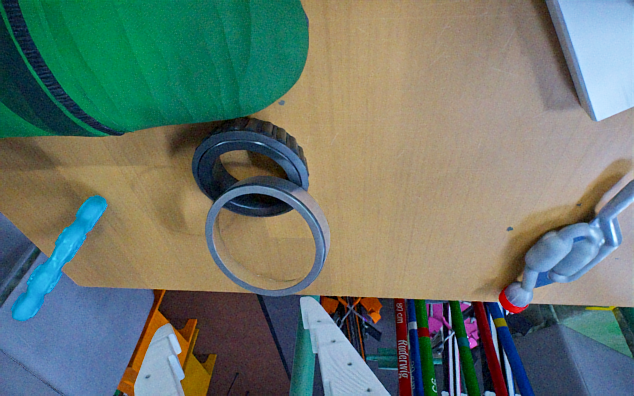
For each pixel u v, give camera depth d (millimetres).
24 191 296
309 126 225
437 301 653
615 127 207
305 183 229
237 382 3137
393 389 2906
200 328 2360
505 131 216
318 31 183
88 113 170
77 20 143
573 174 234
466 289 345
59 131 186
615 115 202
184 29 152
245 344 2491
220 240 252
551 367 1264
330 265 336
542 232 277
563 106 201
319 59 194
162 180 272
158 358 121
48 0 139
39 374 835
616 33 157
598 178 235
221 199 224
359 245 310
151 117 182
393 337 2201
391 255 316
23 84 155
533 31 174
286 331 2275
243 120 219
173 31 152
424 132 221
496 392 488
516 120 210
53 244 351
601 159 224
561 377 1225
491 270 319
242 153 246
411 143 228
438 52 185
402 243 302
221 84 173
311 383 387
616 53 163
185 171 263
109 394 1159
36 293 224
